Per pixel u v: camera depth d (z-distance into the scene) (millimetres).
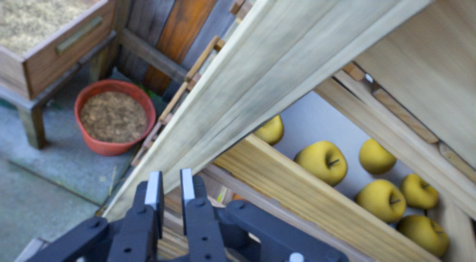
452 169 189
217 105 156
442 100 153
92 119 1082
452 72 139
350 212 286
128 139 1131
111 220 534
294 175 264
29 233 977
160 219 132
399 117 173
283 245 102
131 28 1128
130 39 1126
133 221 113
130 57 1268
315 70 117
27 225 983
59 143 1145
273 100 139
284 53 115
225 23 971
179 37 1085
